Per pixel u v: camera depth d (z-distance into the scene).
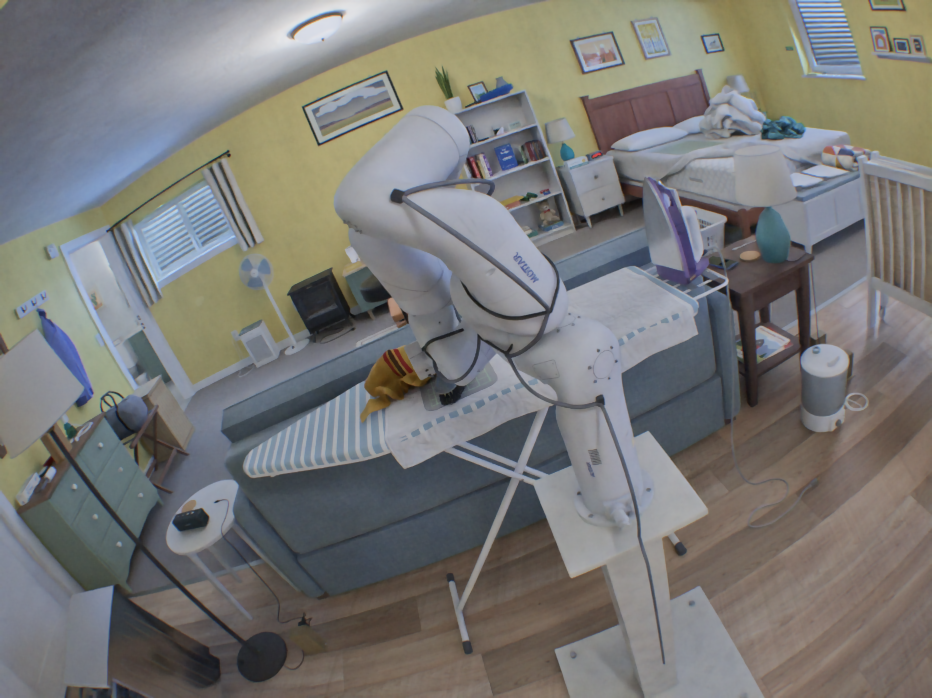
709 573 1.359
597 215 4.991
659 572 0.769
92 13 0.625
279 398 1.600
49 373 1.009
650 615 0.832
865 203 1.644
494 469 1.316
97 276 5.382
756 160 1.505
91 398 3.064
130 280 4.225
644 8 4.201
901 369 1.607
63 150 1.780
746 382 1.890
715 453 1.799
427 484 1.641
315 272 4.723
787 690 0.865
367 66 4.047
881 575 0.980
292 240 4.555
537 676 1.273
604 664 1.219
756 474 1.612
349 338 4.434
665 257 1.201
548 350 0.587
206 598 2.011
